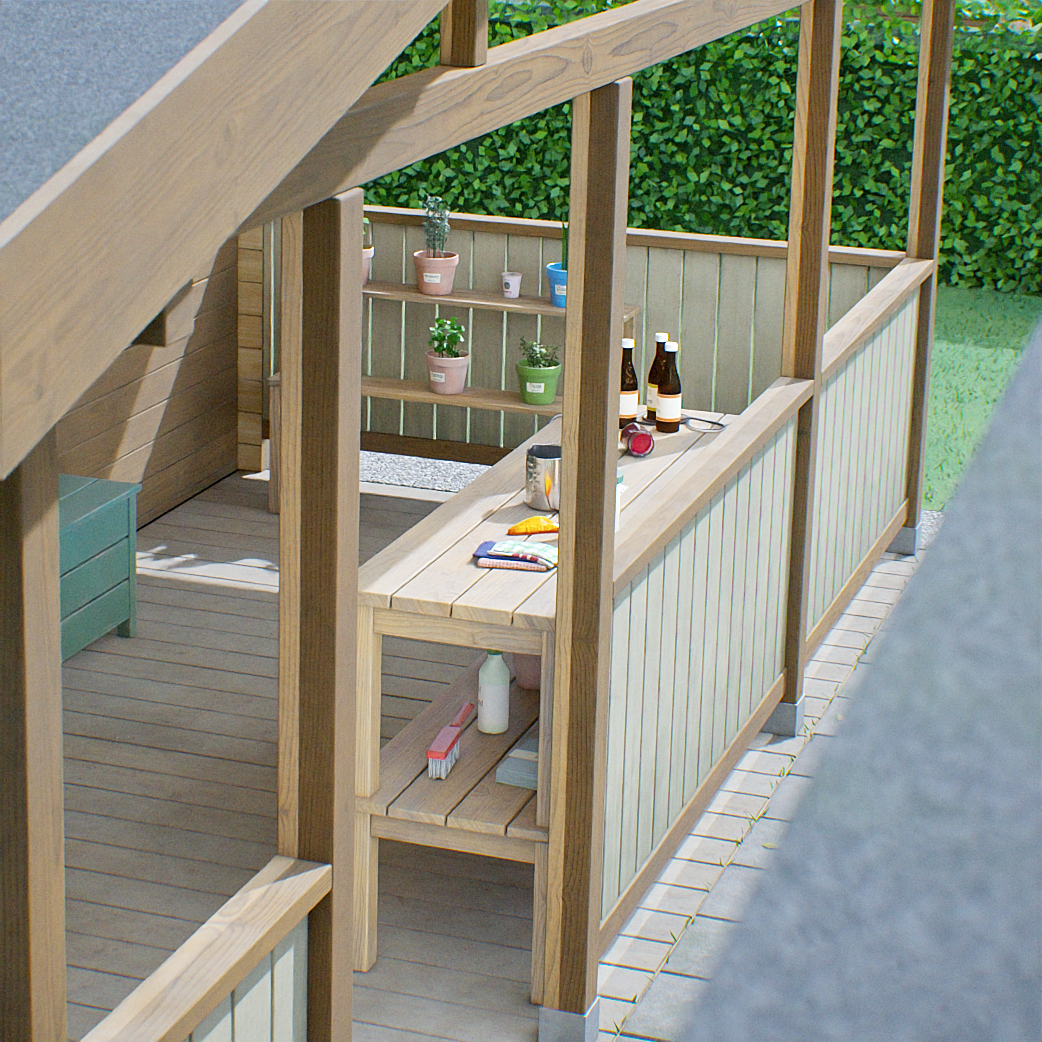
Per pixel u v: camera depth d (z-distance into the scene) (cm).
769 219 1310.1
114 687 732.2
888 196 1283.5
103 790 662.5
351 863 397.2
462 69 414.9
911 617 82.1
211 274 906.5
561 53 456.4
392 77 1350.4
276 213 347.8
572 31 468.5
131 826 641.4
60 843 305.5
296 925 388.3
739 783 675.9
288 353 373.5
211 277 907.0
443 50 417.9
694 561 596.8
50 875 304.0
